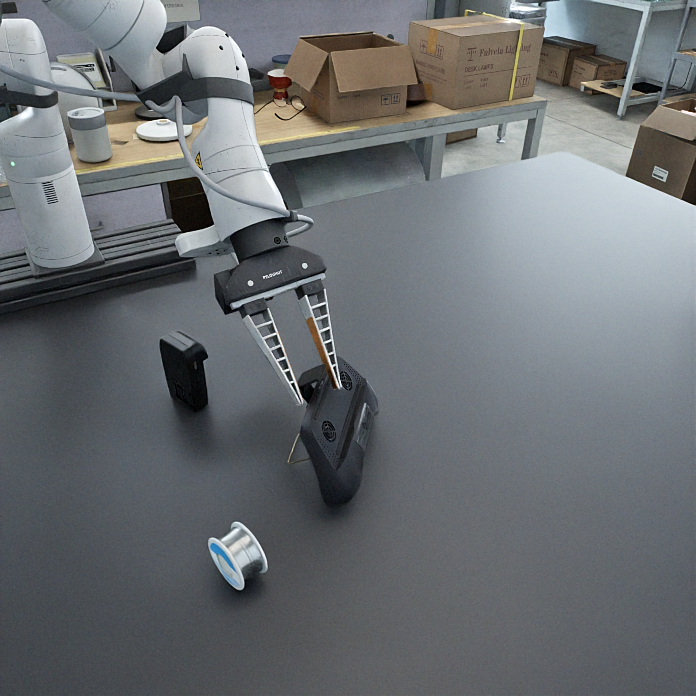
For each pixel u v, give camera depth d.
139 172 1.682
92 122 1.609
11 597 0.573
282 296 0.990
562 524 0.647
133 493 0.671
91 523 0.639
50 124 0.849
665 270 1.075
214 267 1.060
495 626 0.557
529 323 0.940
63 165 0.895
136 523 0.640
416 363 0.858
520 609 0.571
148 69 0.618
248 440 0.736
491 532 0.637
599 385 0.826
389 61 1.910
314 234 1.164
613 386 0.825
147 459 0.710
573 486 0.688
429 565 0.606
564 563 0.610
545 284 1.031
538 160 1.489
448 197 1.308
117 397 0.793
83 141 1.629
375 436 0.745
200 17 2.219
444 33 2.032
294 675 0.520
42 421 0.757
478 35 2.004
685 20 4.369
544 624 0.559
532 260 1.096
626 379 0.837
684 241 1.163
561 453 0.727
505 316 0.954
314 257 0.659
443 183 1.368
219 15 2.248
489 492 0.679
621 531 0.641
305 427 0.621
